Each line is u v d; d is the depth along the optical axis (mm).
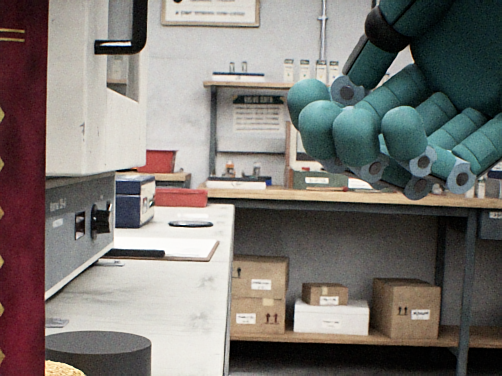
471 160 361
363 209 4135
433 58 391
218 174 4817
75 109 797
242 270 4453
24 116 325
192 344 806
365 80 410
